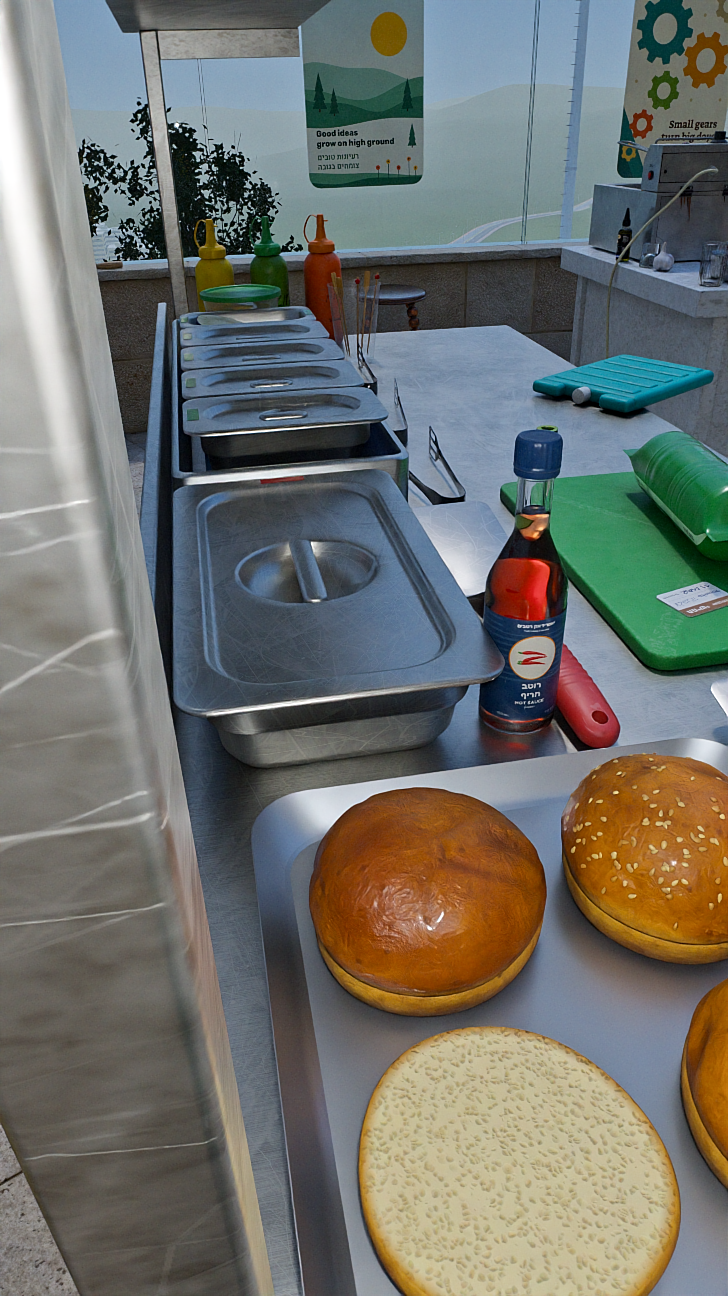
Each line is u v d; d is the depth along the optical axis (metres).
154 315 3.786
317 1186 0.292
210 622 0.517
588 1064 0.315
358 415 0.744
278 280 1.345
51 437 0.058
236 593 0.553
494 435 1.002
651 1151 0.288
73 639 0.066
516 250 3.898
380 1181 0.282
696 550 0.701
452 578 0.549
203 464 0.911
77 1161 0.100
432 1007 0.343
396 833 0.360
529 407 1.095
